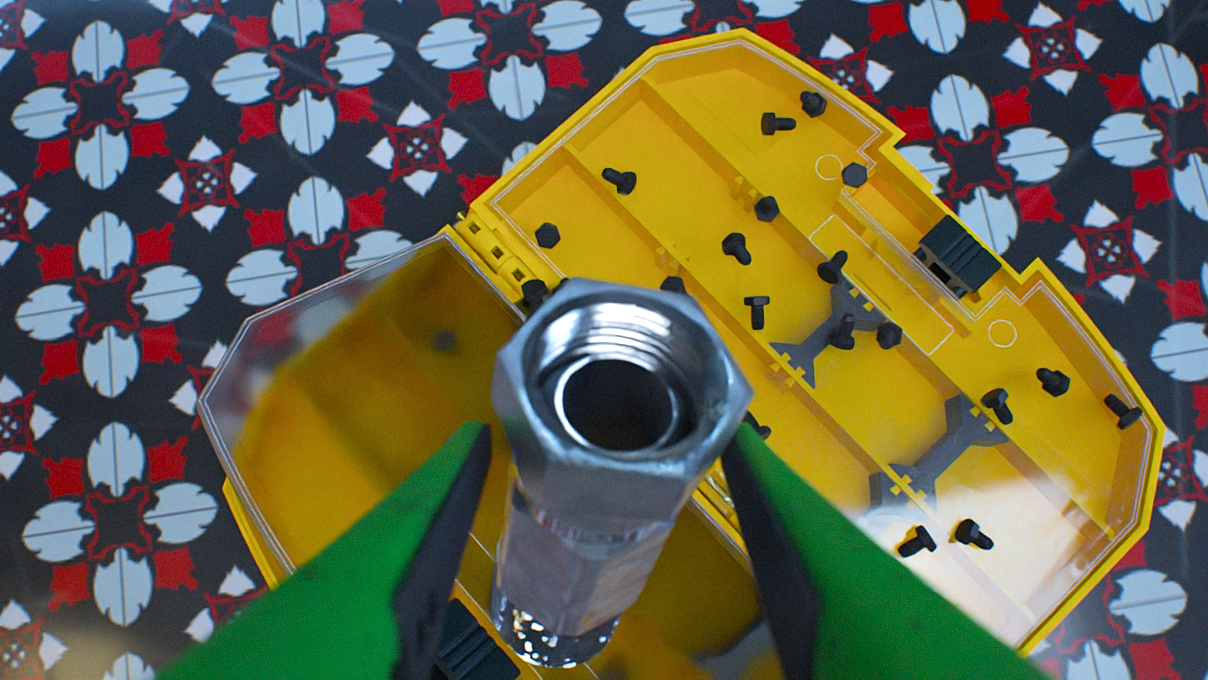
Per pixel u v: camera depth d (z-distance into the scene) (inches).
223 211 18.30
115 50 19.09
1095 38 18.37
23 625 16.86
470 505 5.21
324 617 3.23
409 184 18.27
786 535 4.26
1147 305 17.28
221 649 2.99
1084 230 17.61
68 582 16.98
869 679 2.98
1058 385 15.62
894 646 3.07
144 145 18.64
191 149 18.59
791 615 3.82
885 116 18.20
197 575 16.93
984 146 18.00
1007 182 17.84
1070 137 17.98
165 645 16.70
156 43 19.08
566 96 18.51
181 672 2.84
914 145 18.06
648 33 18.72
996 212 17.74
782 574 4.03
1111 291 17.36
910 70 18.37
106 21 19.23
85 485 17.33
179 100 18.81
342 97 18.69
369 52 18.86
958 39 18.46
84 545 17.11
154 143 18.64
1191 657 16.04
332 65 18.83
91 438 17.50
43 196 18.51
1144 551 16.42
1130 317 17.25
